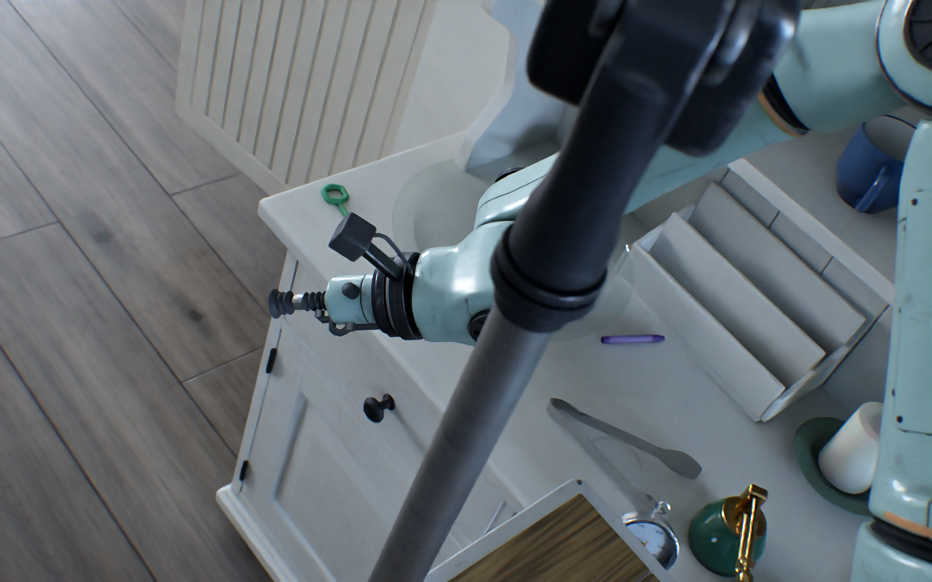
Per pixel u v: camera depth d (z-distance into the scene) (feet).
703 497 3.951
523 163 5.035
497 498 3.993
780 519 3.982
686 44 1.221
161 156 8.091
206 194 7.948
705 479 4.014
